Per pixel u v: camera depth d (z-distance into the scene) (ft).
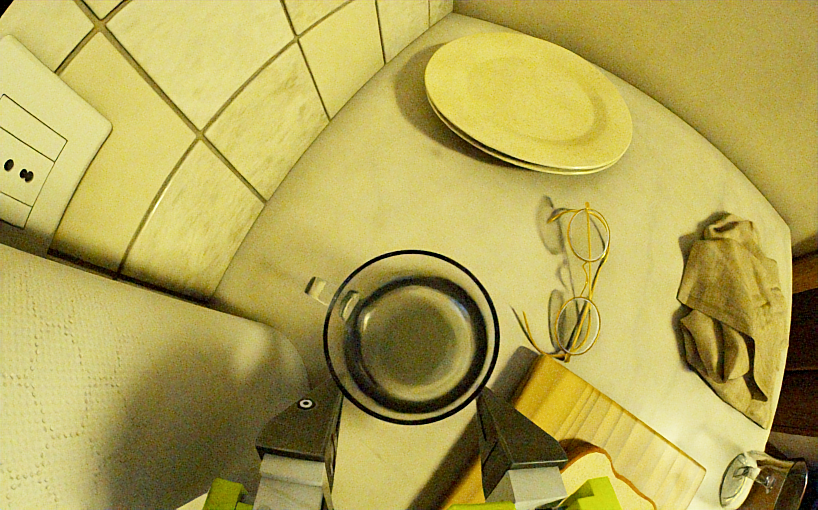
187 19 0.232
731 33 0.342
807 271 0.787
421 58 0.847
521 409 0.641
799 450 2.359
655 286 0.726
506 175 0.771
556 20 0.753
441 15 0.862
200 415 0.309
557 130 0.733
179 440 0.264
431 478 0.673
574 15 0.690
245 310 0.731
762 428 0.651
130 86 0.232
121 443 0.178
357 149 0.789
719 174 0.786
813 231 0.641
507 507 0.285
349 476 0.675
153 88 0.281
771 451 3.257
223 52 0.349
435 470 0.675
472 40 0.756
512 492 0.322
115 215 0.344
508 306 0.723
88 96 0.172
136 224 0.401
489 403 0.467
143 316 0.263
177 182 0.450
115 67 0.184
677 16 0.440
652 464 0.612
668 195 0.766
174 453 0.253
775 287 0.609
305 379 0.687
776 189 0.700
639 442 0.622
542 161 0.672
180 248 0.546
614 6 0.560
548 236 0.746
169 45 0.243
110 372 0.184
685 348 0.694
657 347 0.704
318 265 0.743
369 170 0.778
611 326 0.713
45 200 0.182
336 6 0.480
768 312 0.608
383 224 0.755
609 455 0.582
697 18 0.392
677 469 0.606
